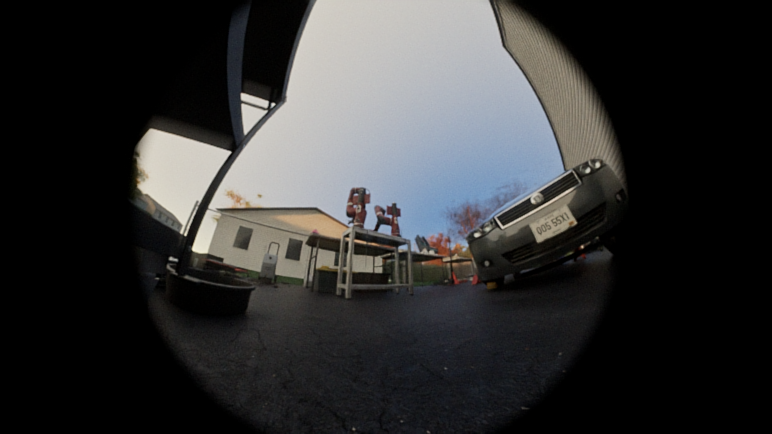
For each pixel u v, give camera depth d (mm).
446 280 3187
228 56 95
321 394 115
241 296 348
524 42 1111
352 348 286
